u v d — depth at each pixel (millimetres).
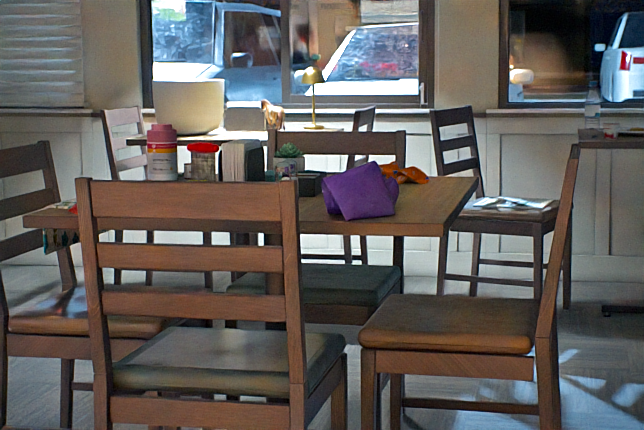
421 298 2960
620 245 5536
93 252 2217
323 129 5255
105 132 4968
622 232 5526
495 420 3487
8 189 6152
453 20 5561
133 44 5907
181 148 5924
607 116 5473
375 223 2345
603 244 5544
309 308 3128
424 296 2984
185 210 2158
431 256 5720
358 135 3487
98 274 2234
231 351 2446
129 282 5669
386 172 3035
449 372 2605
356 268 3383
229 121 5163
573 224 5568
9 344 2822
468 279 4719
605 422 3462
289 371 2200
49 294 5405
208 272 4954
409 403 3047
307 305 3128
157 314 2233
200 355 2416
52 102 5980
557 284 2520
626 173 5486
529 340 2557
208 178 3051
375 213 2401
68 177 6073
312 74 5203
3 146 6125
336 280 3206
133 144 4771
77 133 6030
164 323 2758
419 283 5570
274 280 2838
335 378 2522
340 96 5779
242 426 2247
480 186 5057
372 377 2639
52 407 3664
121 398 2293
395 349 2636
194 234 5971
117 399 2295
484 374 2588
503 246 5652
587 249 5571
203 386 2283
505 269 5654
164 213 2168
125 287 3141
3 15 5988
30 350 2813
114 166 4980
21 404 3700
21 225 6164
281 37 5801
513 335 2569
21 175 6126
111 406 2299
